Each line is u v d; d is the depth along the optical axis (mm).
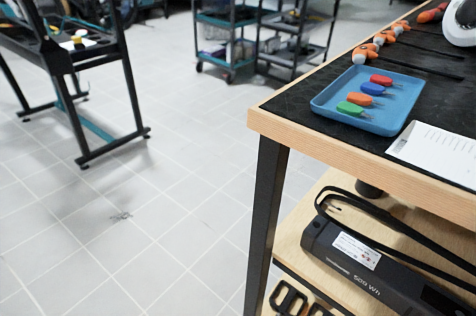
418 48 660
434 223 746
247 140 1921
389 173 337
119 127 1978
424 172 324
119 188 1527
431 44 699
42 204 1423
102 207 1422
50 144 1799
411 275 565
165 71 2763
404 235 712
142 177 1599
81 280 1134
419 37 744
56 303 1069
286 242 680
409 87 495
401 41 677
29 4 1161
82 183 1545
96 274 1154
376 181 352
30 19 1185
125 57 1544
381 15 4957
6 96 2239
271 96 465
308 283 627
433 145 366
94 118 2054
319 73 538
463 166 335
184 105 2262
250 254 645
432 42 712
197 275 1165
